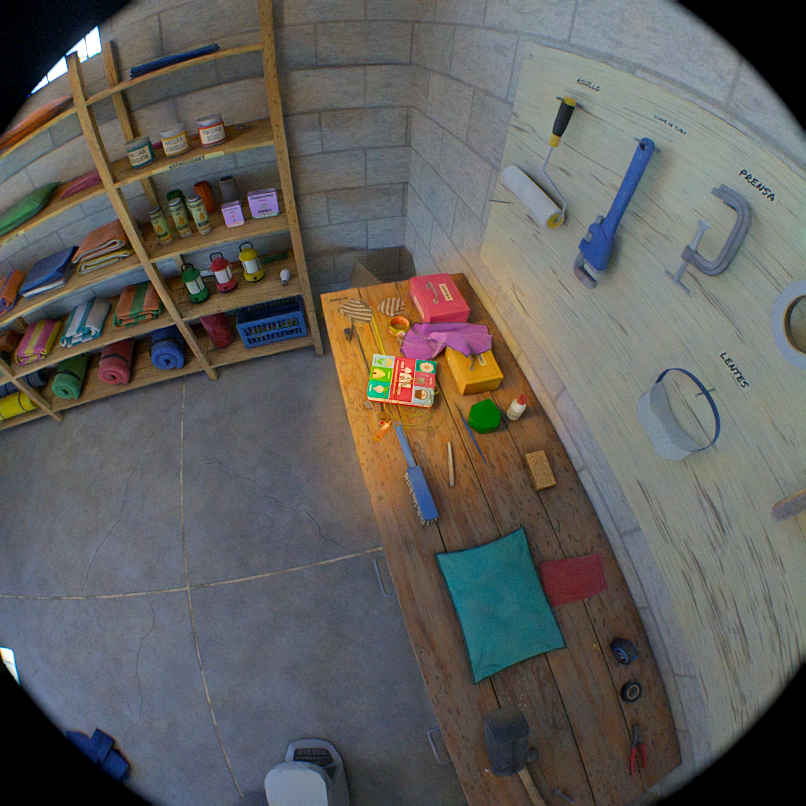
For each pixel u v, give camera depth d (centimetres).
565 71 55.6
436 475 96.6
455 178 128.6
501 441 103.2
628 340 67.6
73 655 108.7
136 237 118.6
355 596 149.7
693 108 34.1
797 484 33.2
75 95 59.5
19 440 172.0
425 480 95.7
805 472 31.8
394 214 199.2
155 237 140.1
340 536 164.9
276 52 105.0
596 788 47.4
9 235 85.3
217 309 167.8
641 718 58.2
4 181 83.3
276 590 148.2
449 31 91.2
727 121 30.6
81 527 149.9
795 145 20.9
